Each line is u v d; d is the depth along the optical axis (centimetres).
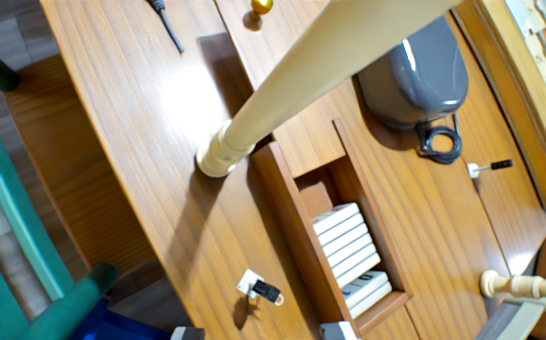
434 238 31.3
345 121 29.5
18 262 75.0
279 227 25.0
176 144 23.1
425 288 29.7
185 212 22.5
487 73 39.8
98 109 21.5
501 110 40.8
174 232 22.0
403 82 26.0
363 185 23.9
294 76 9.9
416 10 6.1
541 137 37.3
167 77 23.8
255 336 22.7
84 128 47.4
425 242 30.7
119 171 21.3
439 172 33.3
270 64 22.9
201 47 25.3
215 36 26.0
